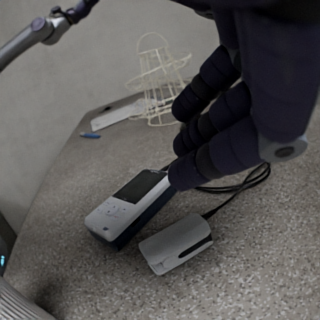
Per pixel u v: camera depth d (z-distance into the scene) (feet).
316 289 0.372
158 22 3.550
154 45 3.734
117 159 1.479
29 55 3.259
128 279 0.614
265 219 0.670
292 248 0.526
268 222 0.654
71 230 0.913
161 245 0.622
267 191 0.786
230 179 0.932
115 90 3.950
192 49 3.888
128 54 3.717
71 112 3.934
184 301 0.499
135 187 0.905
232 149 0.231
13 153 3.952
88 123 2.909
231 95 0.272
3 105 3.502
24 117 3.731
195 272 0.580
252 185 0.816
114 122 2.410
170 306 0.494
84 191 1.211
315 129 1.064
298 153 0.202
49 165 4.249
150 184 0.894
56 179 1.496
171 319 0.455
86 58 3.582
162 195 0.887
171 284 0.563
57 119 3.922
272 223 0.643
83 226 0.920
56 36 1.634
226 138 0.237
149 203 0.833
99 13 3.253
